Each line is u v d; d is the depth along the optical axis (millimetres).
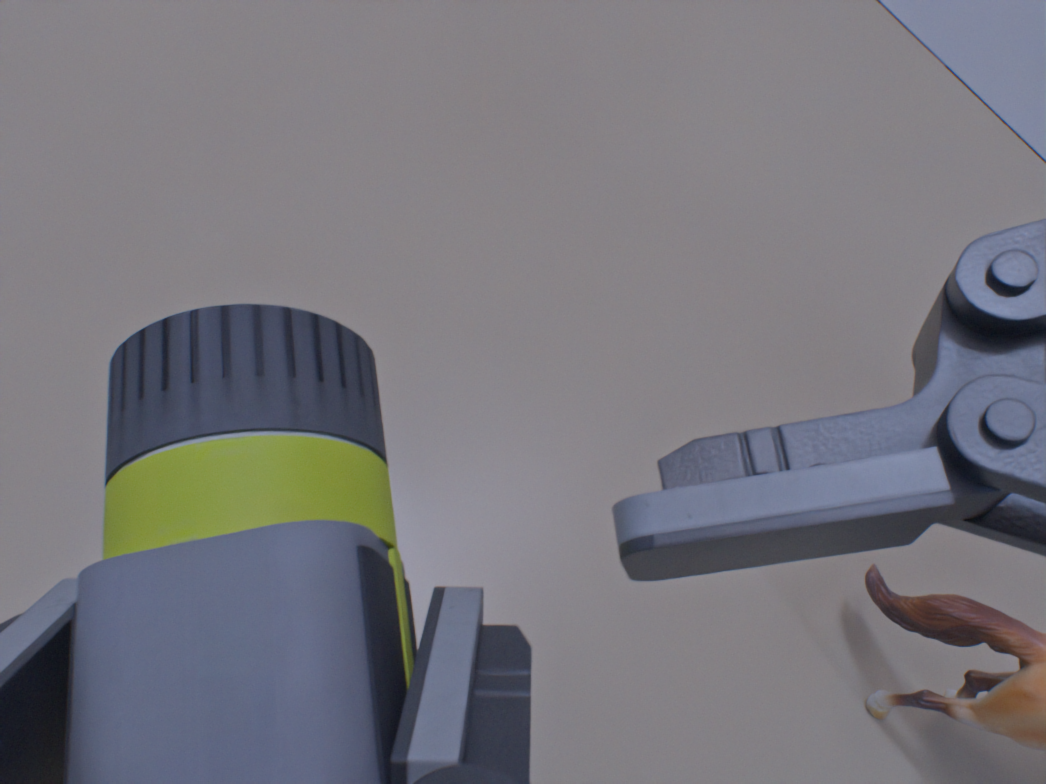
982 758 435
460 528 424
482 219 521
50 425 399
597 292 516
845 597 459
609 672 408
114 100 496
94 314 430
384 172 520
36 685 95
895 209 620
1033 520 104
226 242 469
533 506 440
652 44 641
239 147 502
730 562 107
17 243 438
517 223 526
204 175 486
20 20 506
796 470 94
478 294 494
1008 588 488
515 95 579
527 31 614
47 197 455
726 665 425
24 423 396
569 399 475
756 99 641
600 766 387
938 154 664
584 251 529
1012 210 654
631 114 599
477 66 584
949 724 439
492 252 511
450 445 444
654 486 463
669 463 101
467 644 98
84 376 414
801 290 559
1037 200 667
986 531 106
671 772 394
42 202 453
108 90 498
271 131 513
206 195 480
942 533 495
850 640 448
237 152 500
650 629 424
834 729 423
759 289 550
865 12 733
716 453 100
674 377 500
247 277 462
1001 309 95
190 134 497
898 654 451
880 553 478
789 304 550
